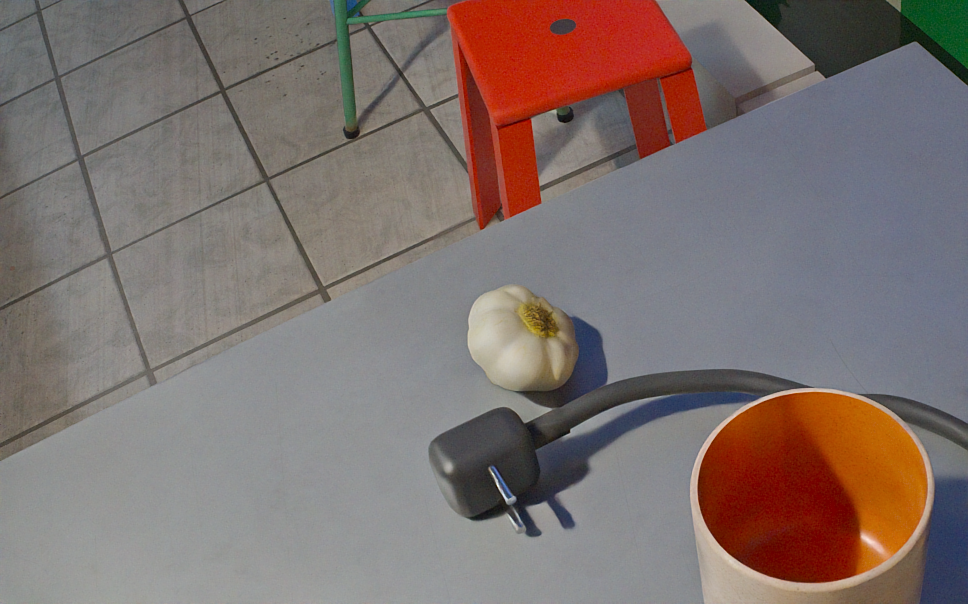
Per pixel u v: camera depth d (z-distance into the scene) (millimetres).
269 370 606
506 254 637
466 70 1917
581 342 599
